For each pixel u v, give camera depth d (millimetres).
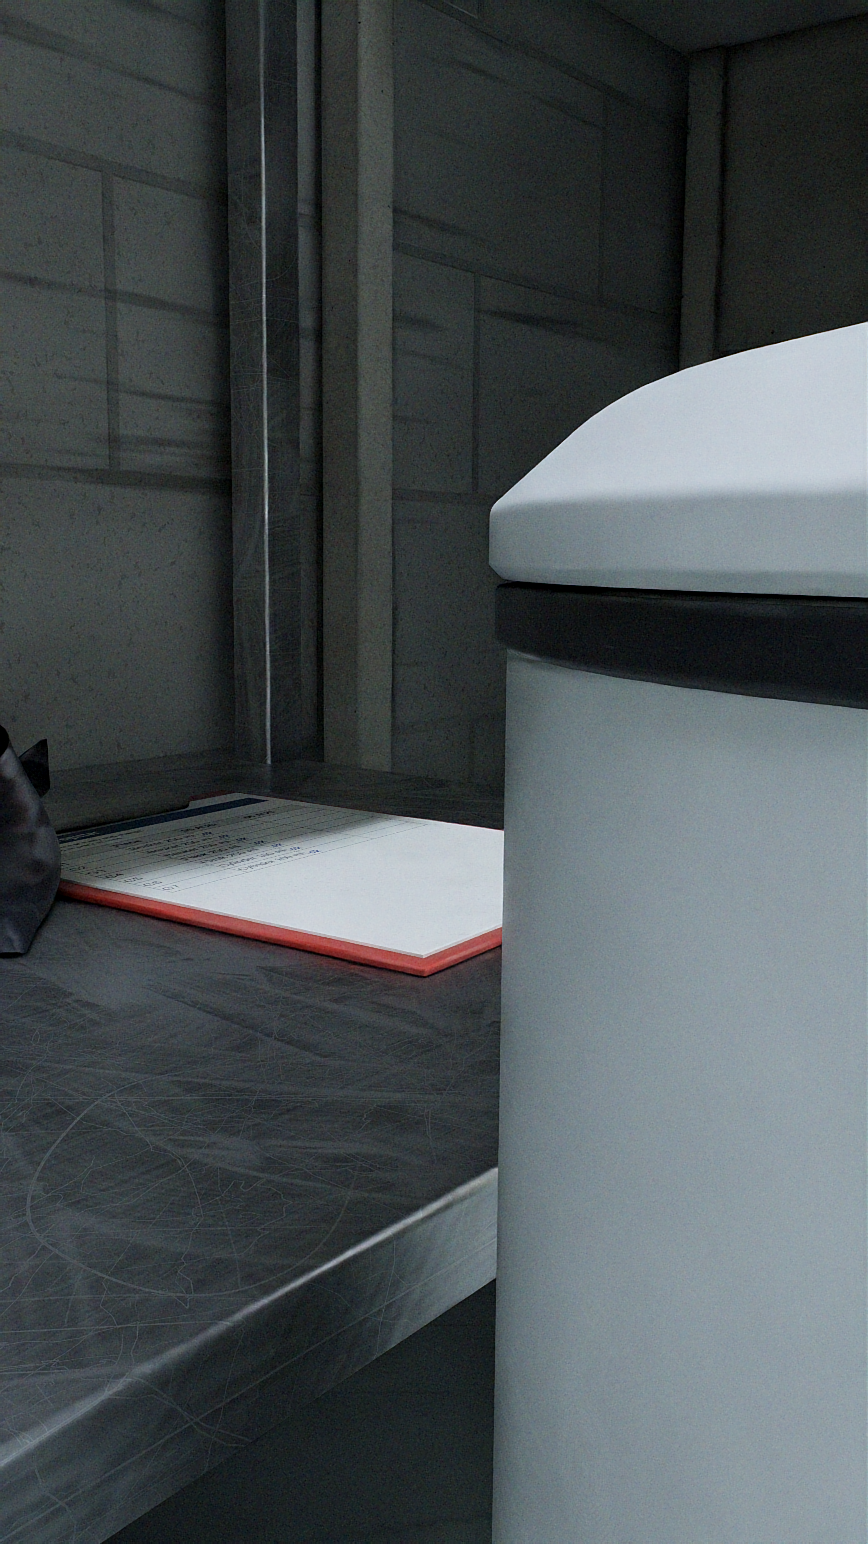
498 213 1222
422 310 1156
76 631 917
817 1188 132
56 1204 319
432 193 1150
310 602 1087
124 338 923
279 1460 535
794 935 132
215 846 682
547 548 161
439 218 1160
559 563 158
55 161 868
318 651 1100
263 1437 549
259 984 483
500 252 1230
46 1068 402
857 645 121
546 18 1247
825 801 127
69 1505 243
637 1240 156
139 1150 348
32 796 543
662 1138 150
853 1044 127
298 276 960
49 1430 239
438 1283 324
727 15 1323
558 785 169
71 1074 398
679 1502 152
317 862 649
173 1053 415
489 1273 340
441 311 1175
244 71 924
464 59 1164
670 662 140
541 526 163
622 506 145
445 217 1166
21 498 874
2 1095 382
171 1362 259
